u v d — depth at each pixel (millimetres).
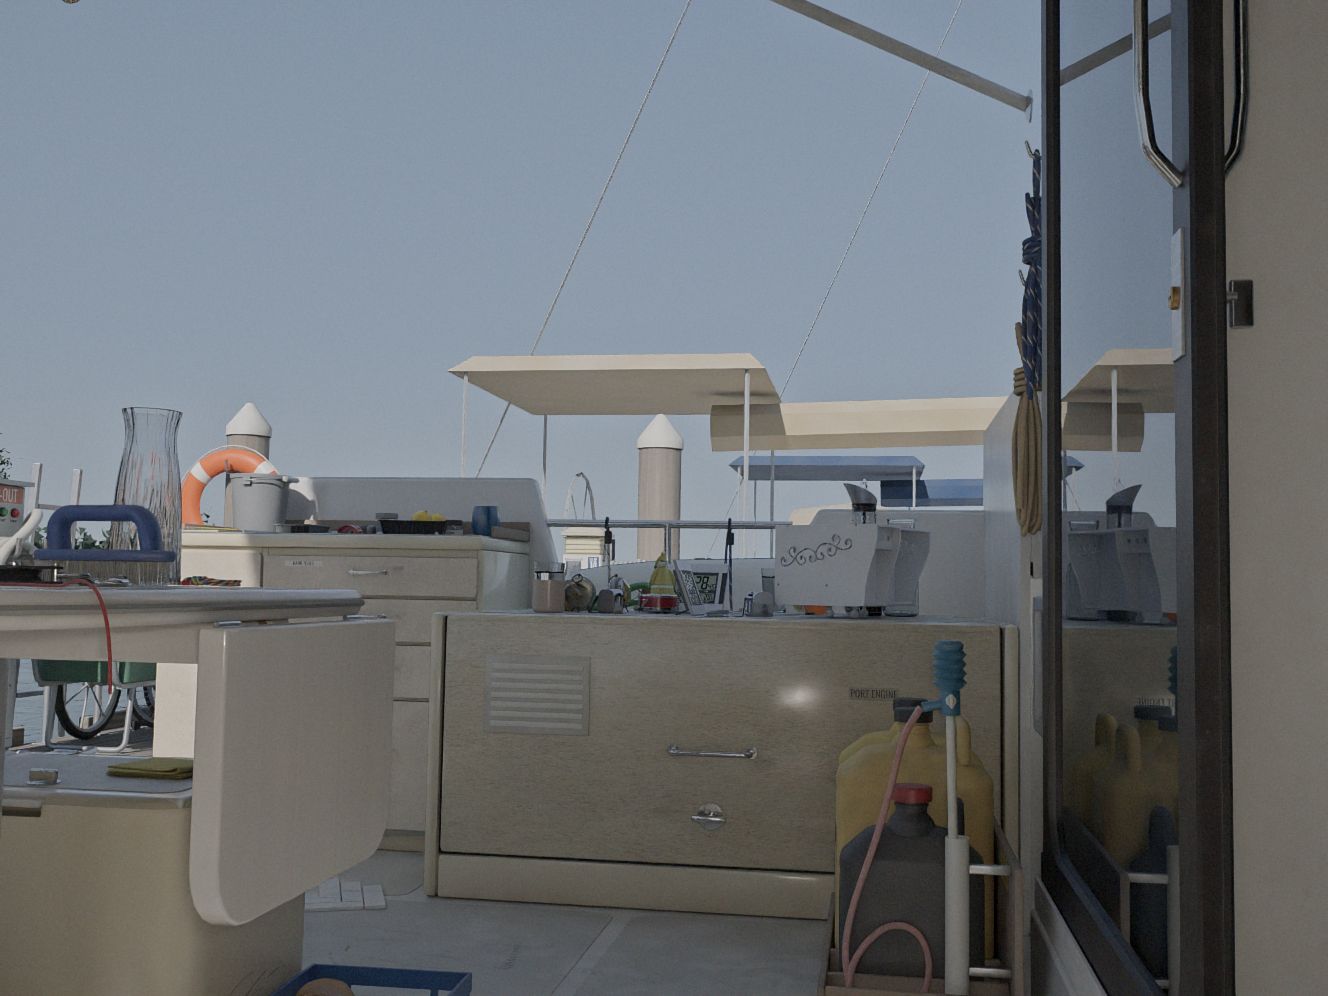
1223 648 1200
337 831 1373
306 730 1296
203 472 7002
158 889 1655
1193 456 1221
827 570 3103
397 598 3589
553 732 3021
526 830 3017
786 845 2919
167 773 1817
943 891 2154
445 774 3058
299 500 4178
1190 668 1224
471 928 2777
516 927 2792
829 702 2926
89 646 1319
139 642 1311
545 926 2804
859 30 2949
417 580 3566
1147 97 1282
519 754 3033
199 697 1136
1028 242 2464
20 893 1679
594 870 2985
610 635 3018
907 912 2162
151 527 1357
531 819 3017
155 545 1356
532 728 3030
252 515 3979
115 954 1652
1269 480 1287
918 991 2133
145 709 6591
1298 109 1308
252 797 1185
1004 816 2854
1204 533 1212
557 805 3010
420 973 1964
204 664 1137
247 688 1174
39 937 1670
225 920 1143
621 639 3013
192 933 1674
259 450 7115
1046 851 2237
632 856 2973
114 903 1657
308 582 3617
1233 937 1185
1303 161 1303
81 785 1754
